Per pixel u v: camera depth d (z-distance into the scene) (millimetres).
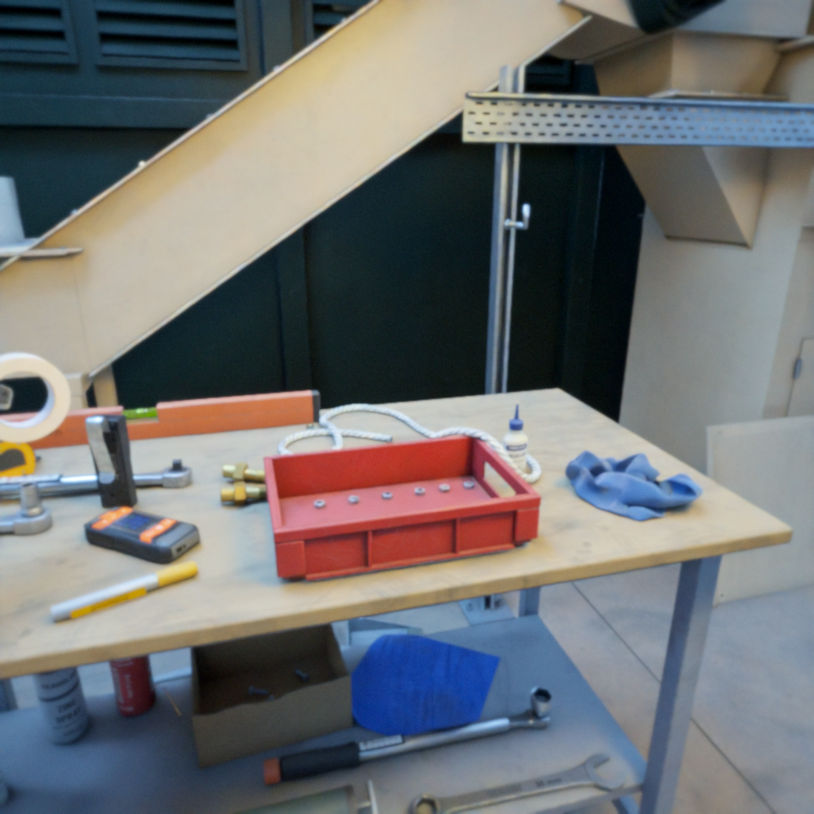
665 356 2364
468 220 2561
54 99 2015
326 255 2460
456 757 1038
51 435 1010
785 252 1810
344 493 835
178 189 1490
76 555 717
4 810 952
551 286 2755
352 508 795
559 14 1585
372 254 2505
